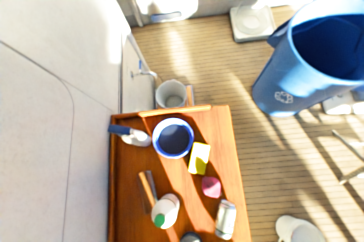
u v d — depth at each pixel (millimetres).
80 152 527
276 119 1607
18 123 342
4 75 325
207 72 1796
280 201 1428
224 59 1818
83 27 614
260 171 1501
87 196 539
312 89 1025
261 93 1468
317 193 1420
